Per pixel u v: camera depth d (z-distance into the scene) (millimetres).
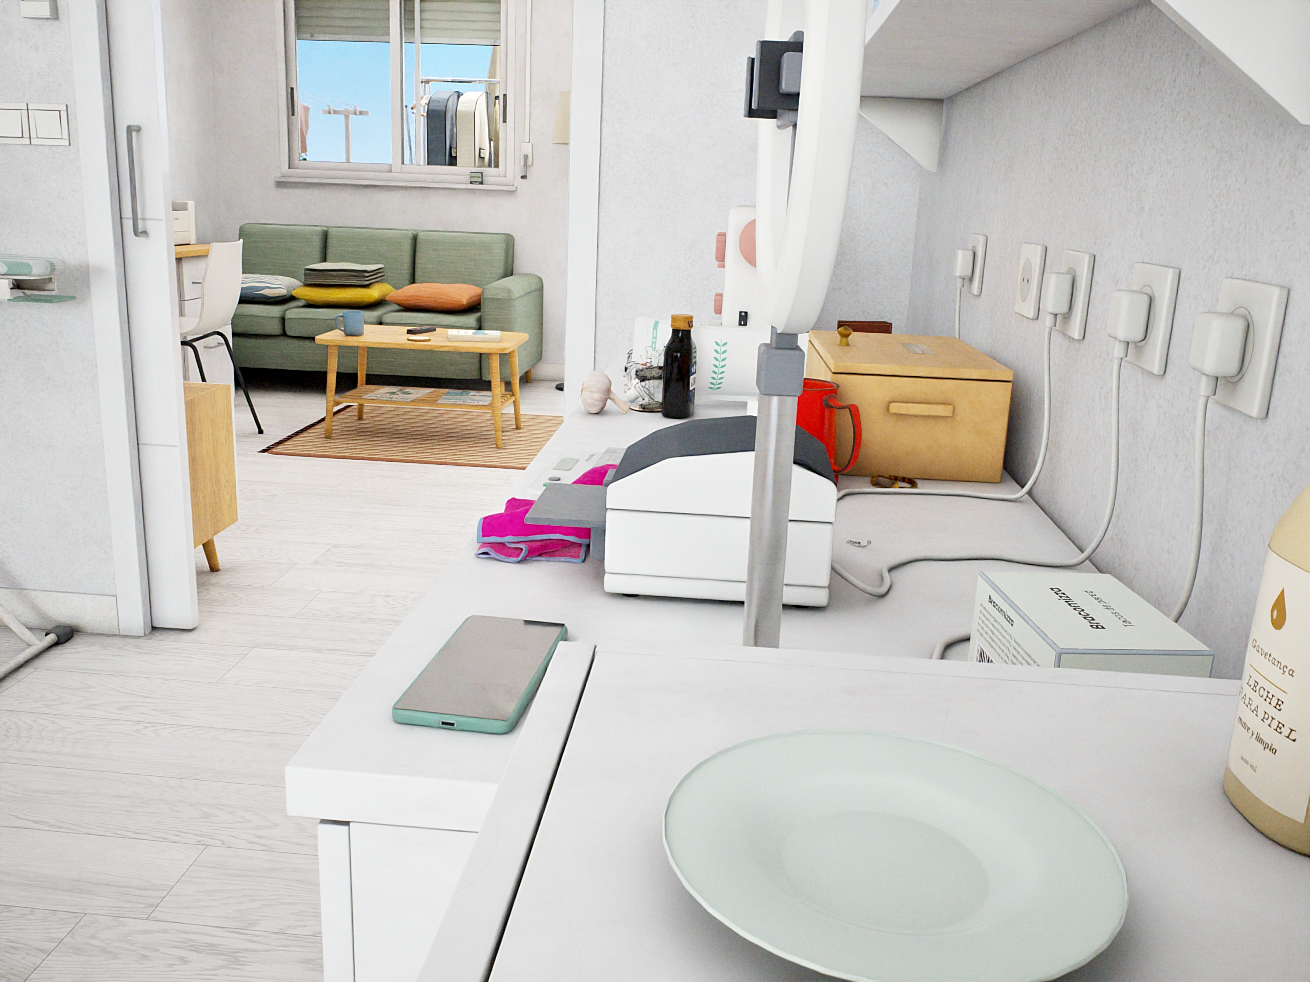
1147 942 316
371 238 5820
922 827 357
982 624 715
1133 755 425
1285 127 700
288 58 5966
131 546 2525
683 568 834
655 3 2156
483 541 939
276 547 3240
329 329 5365
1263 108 732
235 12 5883
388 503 3730
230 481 2982
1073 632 626
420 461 4283
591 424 1468
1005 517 1112
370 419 4985
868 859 339
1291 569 359
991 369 1218
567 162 5934
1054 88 1249
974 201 1657
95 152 2308
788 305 543
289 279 5694
